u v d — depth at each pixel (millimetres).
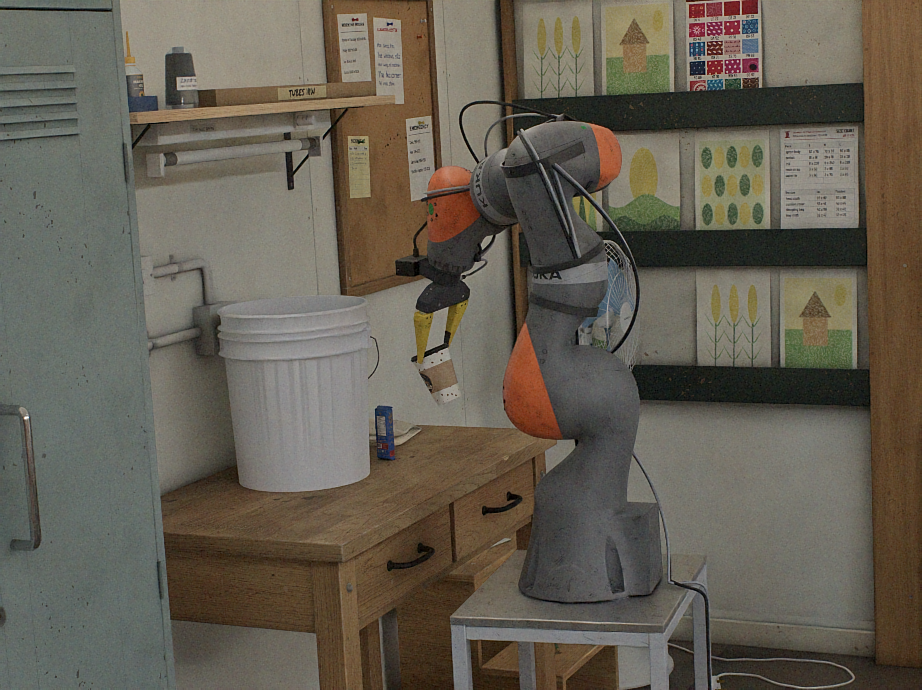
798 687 4726
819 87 4702
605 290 3183
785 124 4800
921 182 4626
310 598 3191
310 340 3471
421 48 4610
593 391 3149
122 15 3460
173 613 3325
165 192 3600
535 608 3153
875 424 4778
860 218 4755
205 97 3423
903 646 4842
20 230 2473
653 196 4975
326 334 3483
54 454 2548
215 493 3545
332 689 3180
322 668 3182
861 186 4741
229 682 3842
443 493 3465
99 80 2631
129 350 2708
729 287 4934
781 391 4877
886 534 4812
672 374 5002
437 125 4686
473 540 3662
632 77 4942
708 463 5065
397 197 4499
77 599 2600
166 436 3615
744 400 4925
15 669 2476
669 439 5103
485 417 5038
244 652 3895
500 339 5126
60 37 2547
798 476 4959
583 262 3126
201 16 3709
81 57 2591
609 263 4856
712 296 4957
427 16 4635
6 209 2446
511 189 3133
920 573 4790
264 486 3538
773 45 4780
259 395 3500
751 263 4856
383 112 4424
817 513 4953
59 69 2540
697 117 4855
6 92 2442
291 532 3201
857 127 4720
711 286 4956
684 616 5161
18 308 2471
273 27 3969
